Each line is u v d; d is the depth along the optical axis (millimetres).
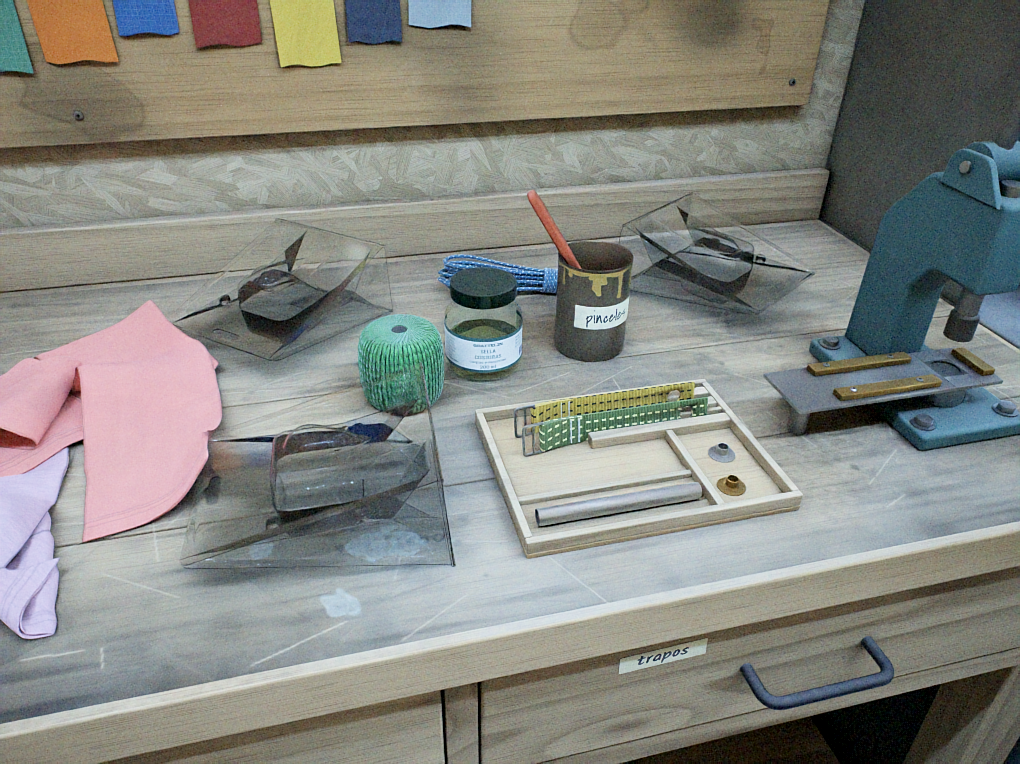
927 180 680
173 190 908
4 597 515
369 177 958
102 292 908
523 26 891
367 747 562
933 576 609
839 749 1282
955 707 878
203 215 921
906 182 968
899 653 682
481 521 603
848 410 735
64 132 831
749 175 1074
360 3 835
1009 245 625
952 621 676
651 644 563
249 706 490
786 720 698
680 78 971
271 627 516
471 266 882
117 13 784
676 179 1055
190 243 925
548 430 659
